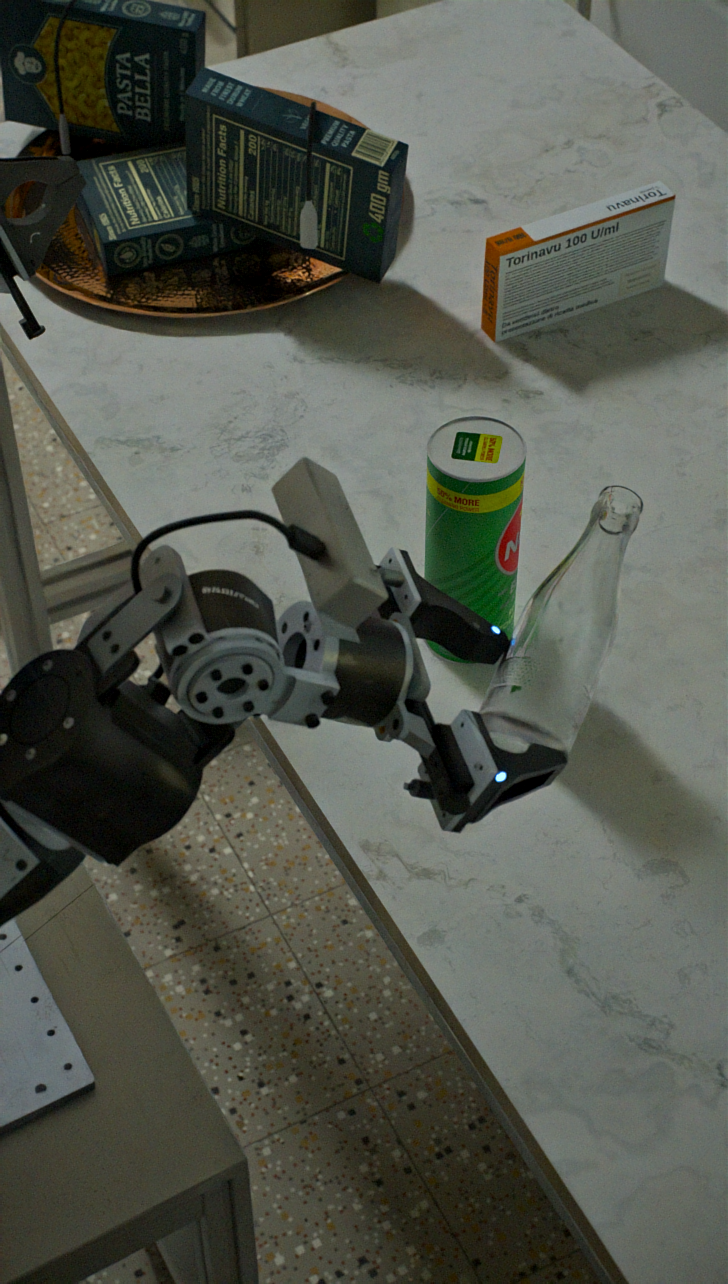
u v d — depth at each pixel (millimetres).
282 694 920
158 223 1706
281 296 1665
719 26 2083
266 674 903
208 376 1611
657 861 1247
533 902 1226
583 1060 1145
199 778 945
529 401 1581
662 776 1297
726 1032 1158
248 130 1600
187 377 1611
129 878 2239
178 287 1699
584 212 1608
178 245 1713
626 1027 1161
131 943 2175
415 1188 1961
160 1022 1549
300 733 1329
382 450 1541
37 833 917
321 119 1592
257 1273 1593
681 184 1800
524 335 1644
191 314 1647
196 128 1625
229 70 1959
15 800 896
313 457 1536
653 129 1867
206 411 1579
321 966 2149
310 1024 2097
